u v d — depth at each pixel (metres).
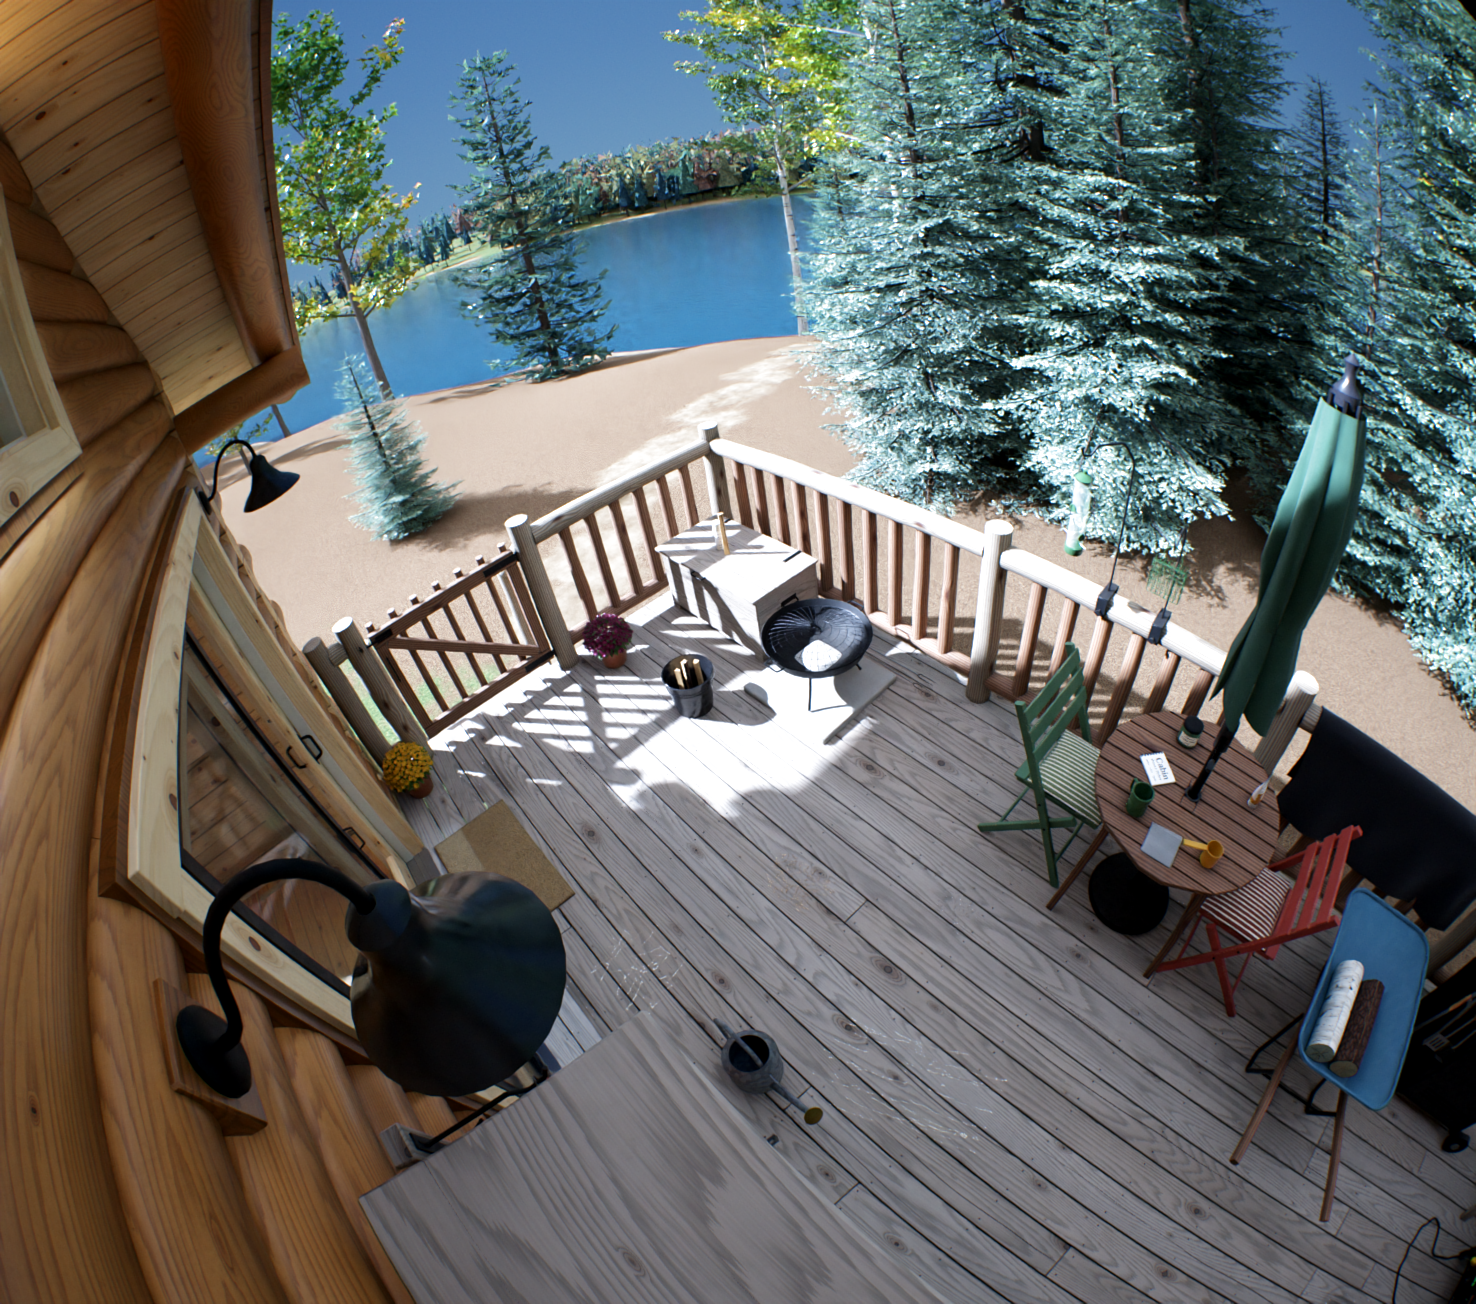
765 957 2.461
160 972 0.453
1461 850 1.071
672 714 3.563
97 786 0.566
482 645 3.556
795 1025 2.224
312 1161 0.471
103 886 0.452
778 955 2.484
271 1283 0.254
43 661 0.515
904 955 2.354
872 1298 0.343
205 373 2.119
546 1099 0.529
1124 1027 1.879
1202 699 2.099
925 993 2.216
